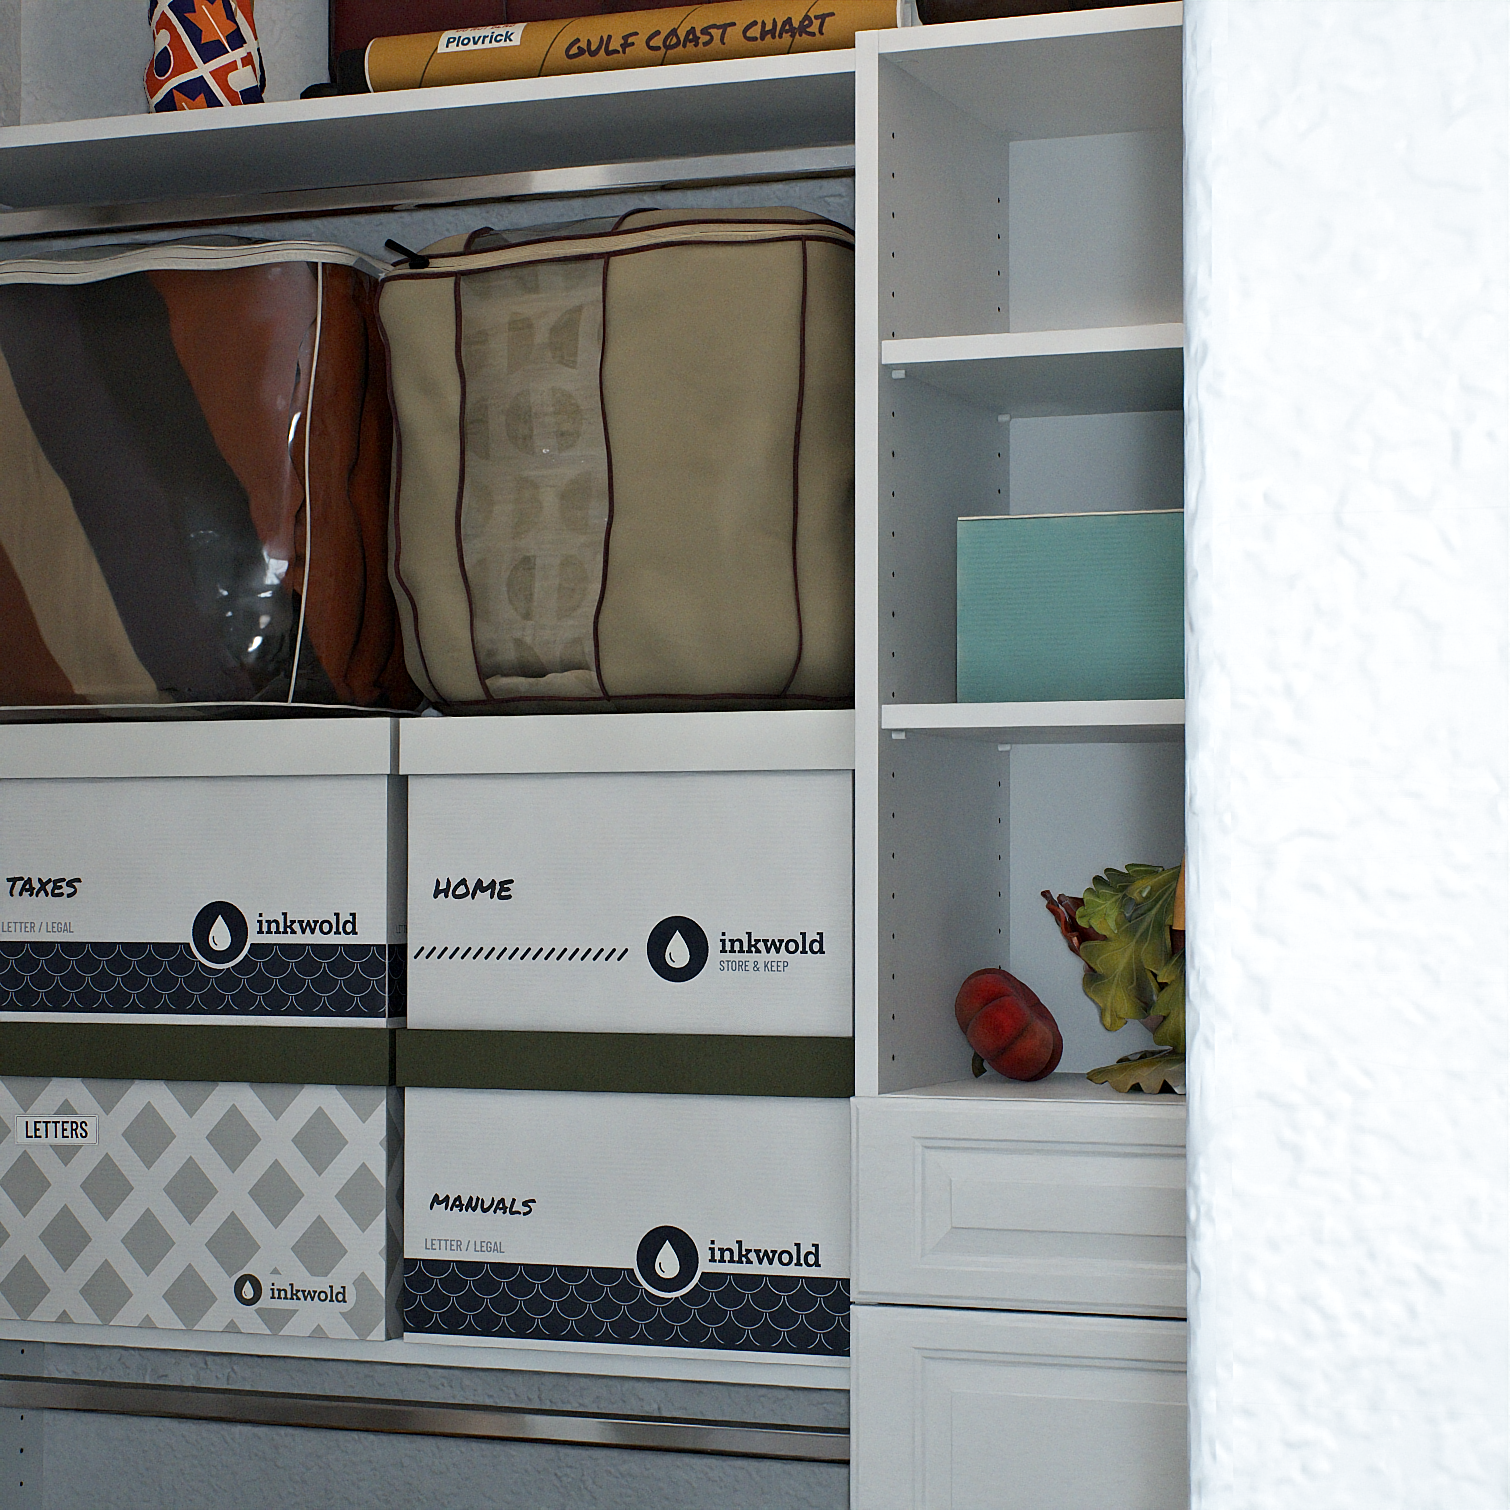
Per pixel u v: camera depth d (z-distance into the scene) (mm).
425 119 2945
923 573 2796
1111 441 2988
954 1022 2857
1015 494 3019
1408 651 891
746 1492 3090
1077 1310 2595
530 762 2835
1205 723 912
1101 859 2979
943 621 2843
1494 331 885
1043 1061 2810
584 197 3193
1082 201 3005
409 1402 2937
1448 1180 882
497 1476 3181
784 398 2751
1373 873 892
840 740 2734
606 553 2795
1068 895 2988
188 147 3060
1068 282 3007
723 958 2771
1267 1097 900
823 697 2808
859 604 2696
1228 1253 903
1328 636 899
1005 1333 2611
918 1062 2769
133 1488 3323
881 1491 2644
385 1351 2882
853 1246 2661
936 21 2758
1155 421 2974
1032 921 3000
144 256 2956
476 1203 2841
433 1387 3208
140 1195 2962
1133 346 2627
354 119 2946
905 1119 2647
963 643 2708
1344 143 902
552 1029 2826
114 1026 2972
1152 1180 2576
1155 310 2978
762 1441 2814
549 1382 3165
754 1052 2751
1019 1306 2611
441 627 2858
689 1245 2771
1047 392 2857
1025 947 3001
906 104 2770
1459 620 886
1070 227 3008
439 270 2866
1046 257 3016
